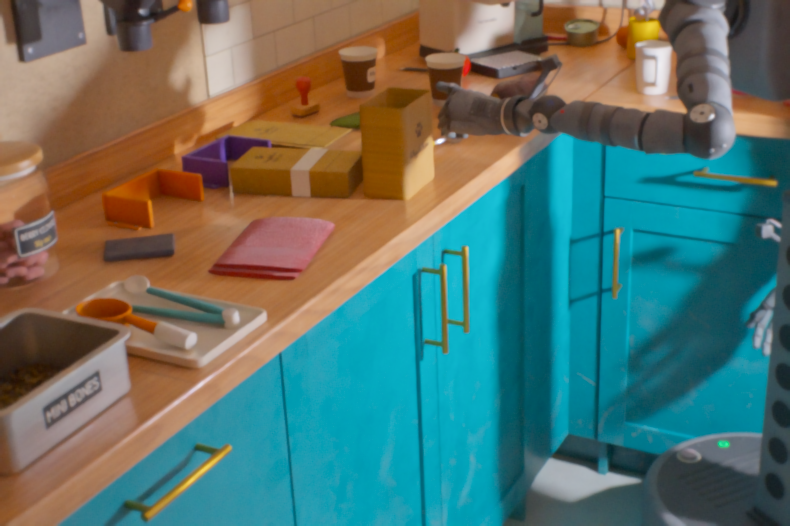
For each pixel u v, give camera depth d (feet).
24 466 3.904
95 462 3.958
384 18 9.133
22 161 5.097
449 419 6.826
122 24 5.667
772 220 7.349
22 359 4.524
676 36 6.067
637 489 8.815
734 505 7.358
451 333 6.664
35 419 3.920
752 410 8.174
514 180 7.168
